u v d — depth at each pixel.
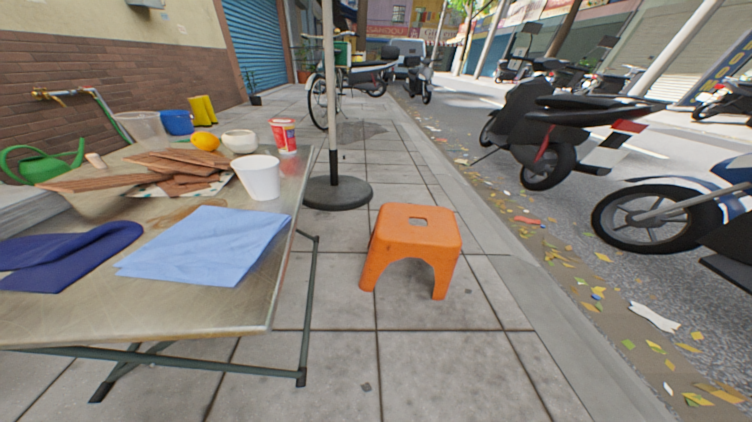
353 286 0.903
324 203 1.309
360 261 1.017
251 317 0.263
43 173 1.345
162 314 0.262
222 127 2.757
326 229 1.196
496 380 0.653
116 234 0.366
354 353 0.698
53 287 0.281
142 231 0.375
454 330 0.775
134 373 0.631
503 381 0.651
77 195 0.463
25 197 0.371
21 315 0.254
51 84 1.561
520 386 0.642
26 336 0.236
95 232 0.342
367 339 0.735
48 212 0.397
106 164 0.577
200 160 0.534
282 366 0.661
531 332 0.778
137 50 2.156
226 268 0.319
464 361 0.691
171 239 0.360
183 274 0.307
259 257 0.342
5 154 1.232
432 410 0.591
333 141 1.234
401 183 1.690
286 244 0.368
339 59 3.057
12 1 1.372
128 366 0.517
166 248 0.343
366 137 2.650
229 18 3.881
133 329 0.247
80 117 1.731
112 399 0.582
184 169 0.503
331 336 0.739
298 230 1.036
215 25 3.303
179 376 0.629
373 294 0.881
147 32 2.251
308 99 2.348
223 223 0.399
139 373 0.631
